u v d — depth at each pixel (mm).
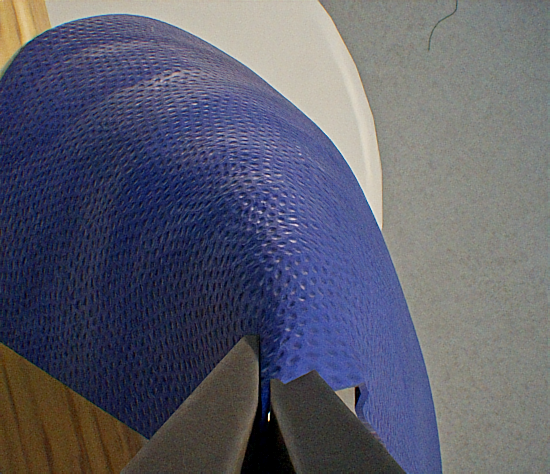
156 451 100
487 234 970
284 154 162
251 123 171
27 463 219
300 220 141
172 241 154
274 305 125
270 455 112
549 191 970
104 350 171
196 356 146
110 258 169
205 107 177
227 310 135
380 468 97
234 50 517
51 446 219
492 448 976
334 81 517
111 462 219
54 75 206
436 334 973
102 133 185
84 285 176
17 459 219
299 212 144
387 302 158
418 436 177
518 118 967
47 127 198
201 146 164
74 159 187
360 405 123
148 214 162
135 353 163
